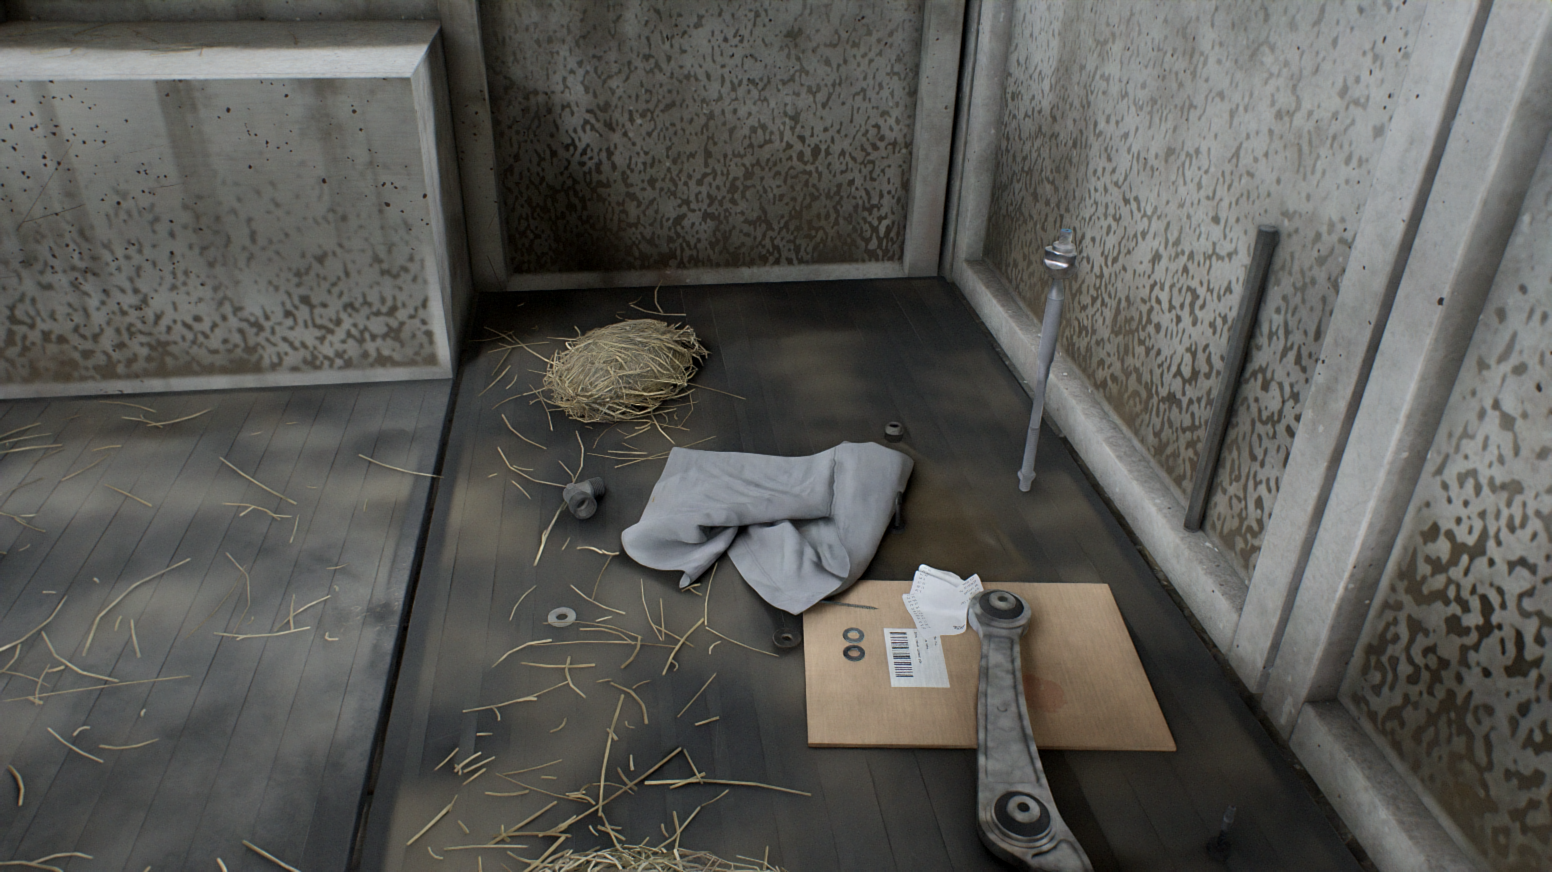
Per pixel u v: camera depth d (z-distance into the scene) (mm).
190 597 1029
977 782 828
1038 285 1476
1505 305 702
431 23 1502
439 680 945
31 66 1237
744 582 1068
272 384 1402
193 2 1471
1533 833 702
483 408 1350
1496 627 723
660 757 877
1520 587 703
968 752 887
